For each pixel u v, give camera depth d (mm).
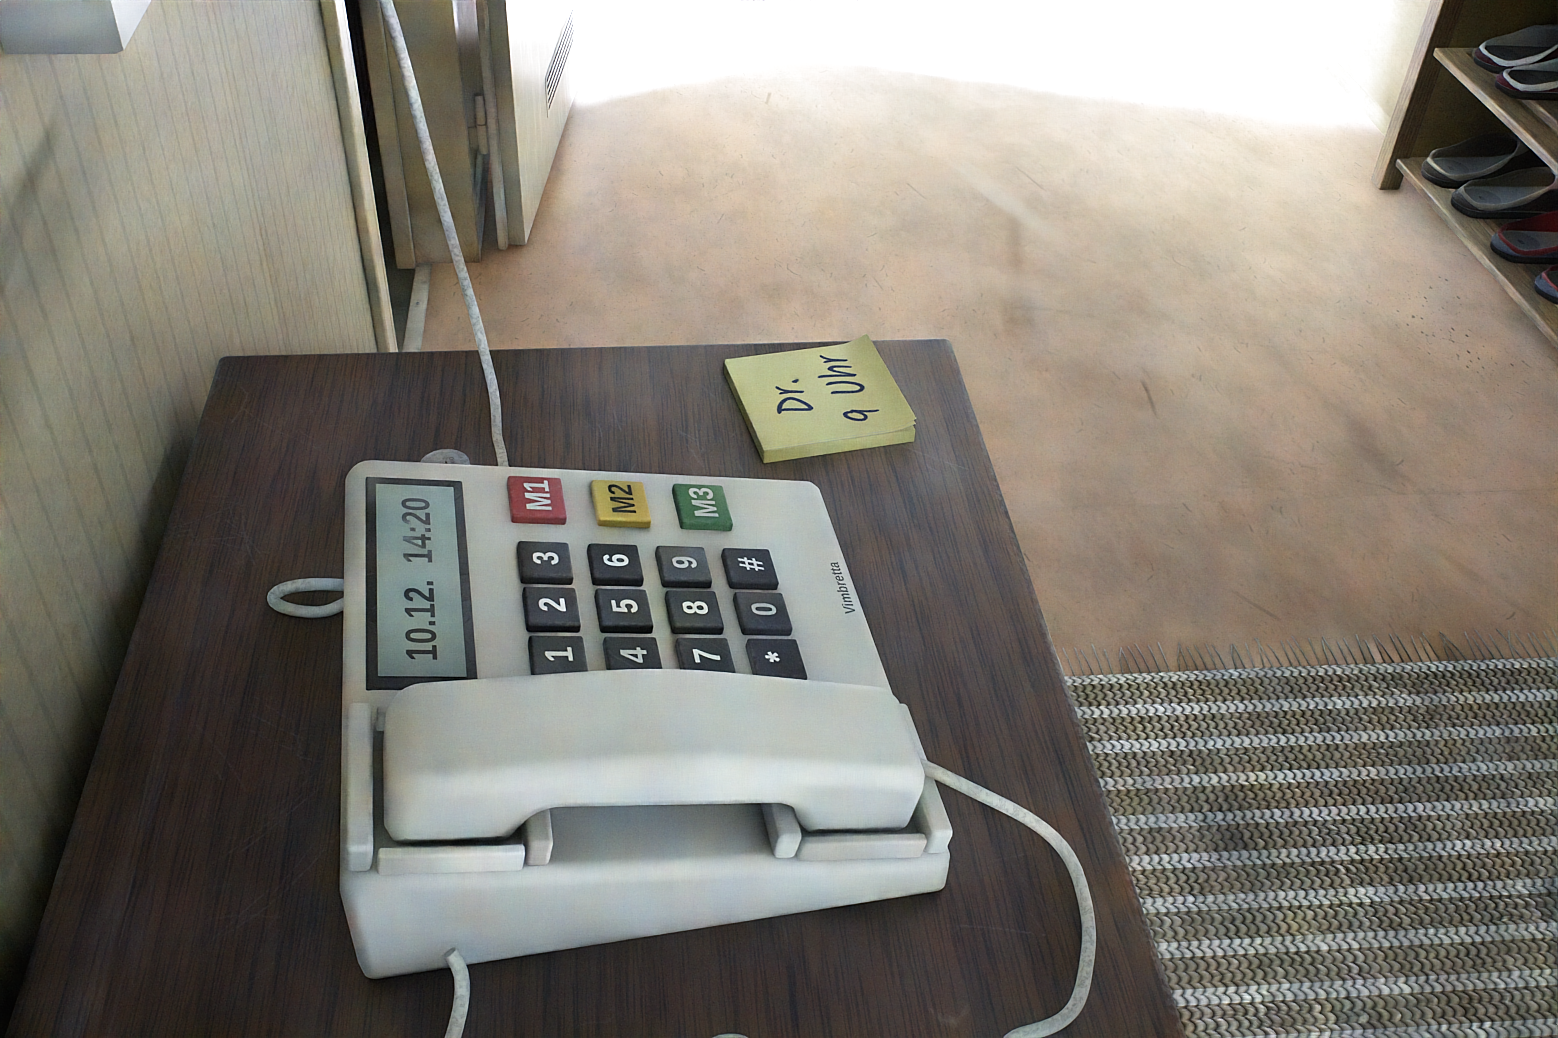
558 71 2500
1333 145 2689
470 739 453
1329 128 2742
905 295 2244
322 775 551
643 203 2427
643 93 2739
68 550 575
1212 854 1470
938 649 614
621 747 458
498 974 491
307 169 1056
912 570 650
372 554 554
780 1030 480
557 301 2193
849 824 494
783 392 732
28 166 549
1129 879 531
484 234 2331
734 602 579
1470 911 1431
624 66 2825
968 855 535
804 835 498
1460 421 2054
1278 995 1353
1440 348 2192
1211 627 1723
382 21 2009
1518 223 2303
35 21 525
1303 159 2642
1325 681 1657
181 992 481
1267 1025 1329
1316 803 1524
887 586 641
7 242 528
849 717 499
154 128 704
